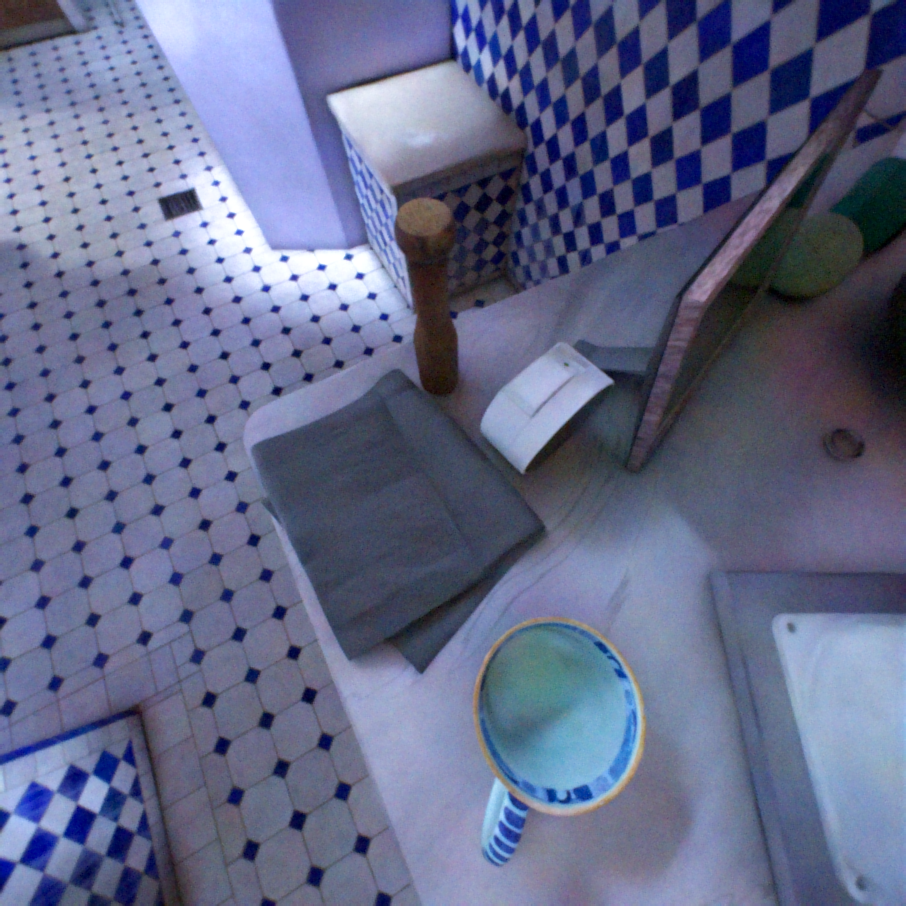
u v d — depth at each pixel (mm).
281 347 1263
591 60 705
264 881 790
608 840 204
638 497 272
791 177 177
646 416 223
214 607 978
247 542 1036
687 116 606
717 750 219
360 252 1416
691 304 154
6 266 1388
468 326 325
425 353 251
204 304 1328
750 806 210
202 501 1077
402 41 987
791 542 261
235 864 799
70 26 1937
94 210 1492
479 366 311
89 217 1478
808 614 222
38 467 1113
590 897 196
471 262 1236
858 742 178
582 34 697
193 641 951
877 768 169
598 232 883
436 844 204
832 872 185
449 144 931
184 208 1497
